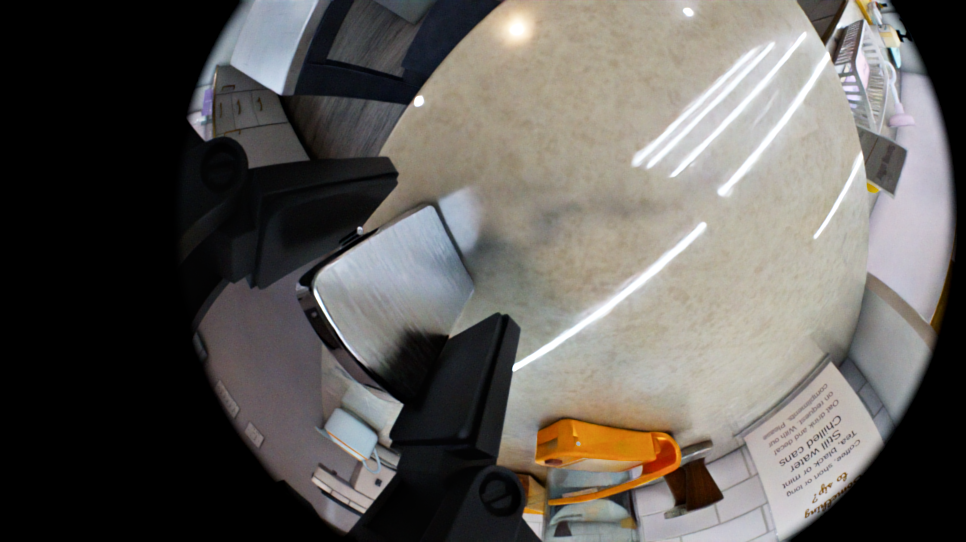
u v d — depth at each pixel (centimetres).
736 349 10.5
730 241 8.3
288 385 33.4
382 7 66.4
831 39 13.4
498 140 7.2
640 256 8.4
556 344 9.9
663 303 9.1
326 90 12.2
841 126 6.2
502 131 7.1
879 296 7.8
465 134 7.1
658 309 9.2
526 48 6.3
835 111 6.0
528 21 5.9
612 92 6.7
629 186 7.7
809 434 8.6
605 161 7.4
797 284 9.2
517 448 14.9
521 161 7.4
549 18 5.9
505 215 8.0
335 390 15.4
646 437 12.8
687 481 13.1
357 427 15.9
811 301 9.7
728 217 8.0
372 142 90.8
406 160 7.4
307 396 38.9
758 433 15.2
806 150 6.9
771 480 7.7
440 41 51.9
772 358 11.3
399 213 8.0
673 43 6.1
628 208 7.9
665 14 5.7
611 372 10.6
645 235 8.2
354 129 88.0
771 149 7.0
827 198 7.6
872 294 8.9
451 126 7.0
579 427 11.7
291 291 62.6
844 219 7.9
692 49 6.1
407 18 65.6
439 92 6.7
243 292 32.9
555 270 8.6
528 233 8.2
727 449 20.0
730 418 14.4
